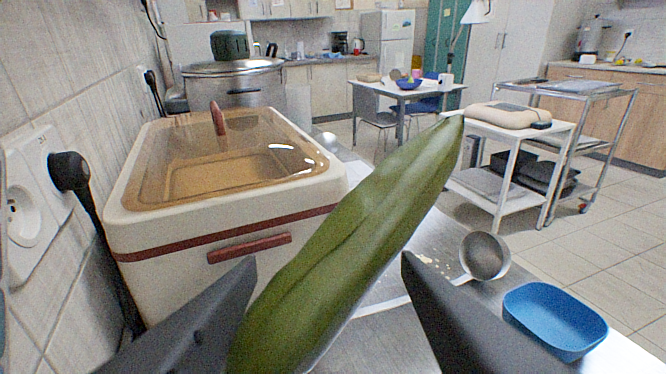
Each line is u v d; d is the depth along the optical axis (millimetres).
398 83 2692
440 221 676
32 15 352
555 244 1942
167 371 63
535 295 455
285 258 406
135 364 64
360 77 3270
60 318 275
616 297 1557
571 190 2131
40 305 252
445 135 157
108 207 338
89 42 540
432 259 569
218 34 832
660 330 1384
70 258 315
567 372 56
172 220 331
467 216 2270
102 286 373
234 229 360
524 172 2199
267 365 102
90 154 429
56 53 393
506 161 2326
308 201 383
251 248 366
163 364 64
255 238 376
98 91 527
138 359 65
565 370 57
